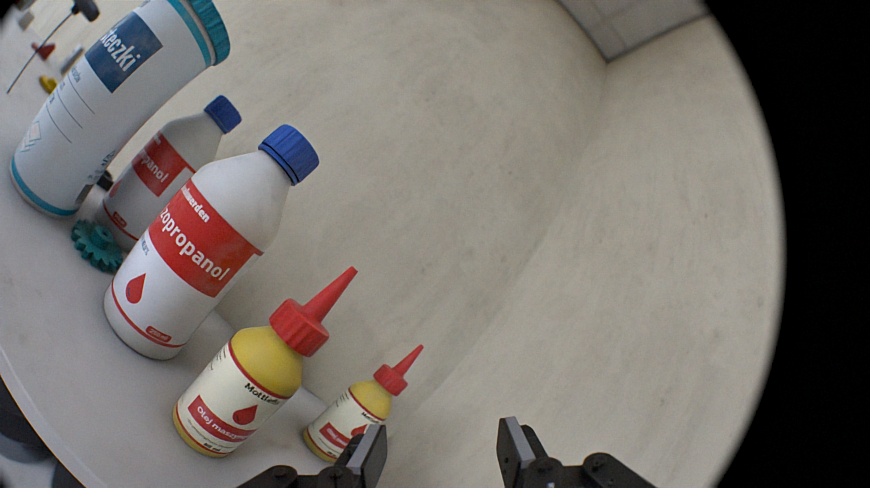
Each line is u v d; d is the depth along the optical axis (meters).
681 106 0.155
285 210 0.282
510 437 0.074
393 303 0.307
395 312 0.308
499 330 0.314
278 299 0.279
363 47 0.303
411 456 0.251
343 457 0.085
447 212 0.324
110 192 0.147
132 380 0.086
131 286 0.100
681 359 0.081
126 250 0.164
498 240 0.343
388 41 0.312
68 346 0.060
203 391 0.091
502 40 0.369
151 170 0.155
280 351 0.101
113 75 0.079
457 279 0.327
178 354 0.138
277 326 0.104
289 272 0.282
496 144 0.347
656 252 0.158
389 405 0.177
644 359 0.118
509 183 0.351
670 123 0.182
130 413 0.069
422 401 0.316
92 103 0.077
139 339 0.102
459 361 0.328
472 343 0.332
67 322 0.067
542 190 0.369
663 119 0.201
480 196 0.337
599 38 0.470
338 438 0.162
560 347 0.214
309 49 0.287
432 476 0.206
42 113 0.056
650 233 0.176
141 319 0.101
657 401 0.083
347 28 0.299
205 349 0.173
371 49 0.306
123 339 0.098
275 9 0.274
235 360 0.094
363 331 0.299
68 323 0.067
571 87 0.421
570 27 0.474
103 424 0.052
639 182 0.224
